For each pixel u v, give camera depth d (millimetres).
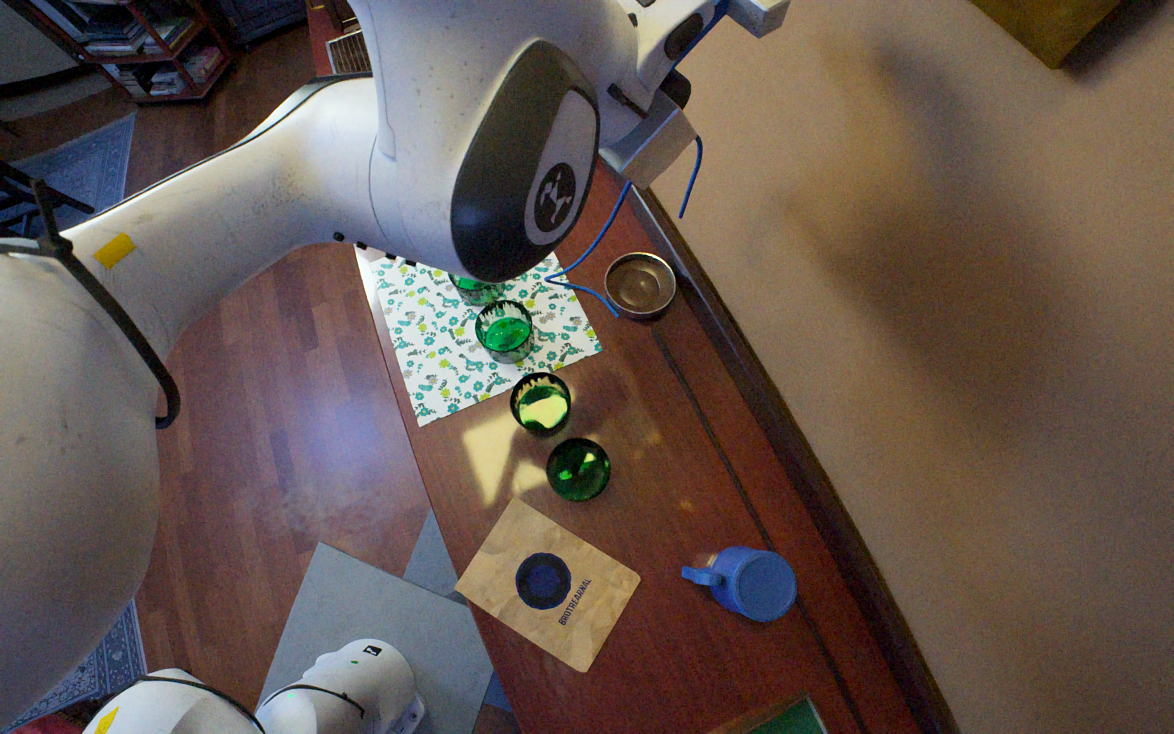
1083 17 163
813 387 557
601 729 520
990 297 293
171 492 1425
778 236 504
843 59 323
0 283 89
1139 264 193
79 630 81
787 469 633
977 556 384
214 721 301
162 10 2040
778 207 483
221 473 1462
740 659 553
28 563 70
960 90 250
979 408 336
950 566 425
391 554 1400
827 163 391
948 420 372
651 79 255
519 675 541
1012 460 318
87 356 100
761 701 534
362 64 890
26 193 1769
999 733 409
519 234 193
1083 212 211
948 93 259
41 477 74
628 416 667
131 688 292
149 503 111
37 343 85
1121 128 178
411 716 586
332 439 1525
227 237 185
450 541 598
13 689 72
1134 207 186
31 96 2203
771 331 599
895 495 478
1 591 66
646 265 750
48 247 95
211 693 329
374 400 1581
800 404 600
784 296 540
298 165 205
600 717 525
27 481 72
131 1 1534
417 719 584
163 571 1324
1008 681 379
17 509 69
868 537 557
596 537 606
